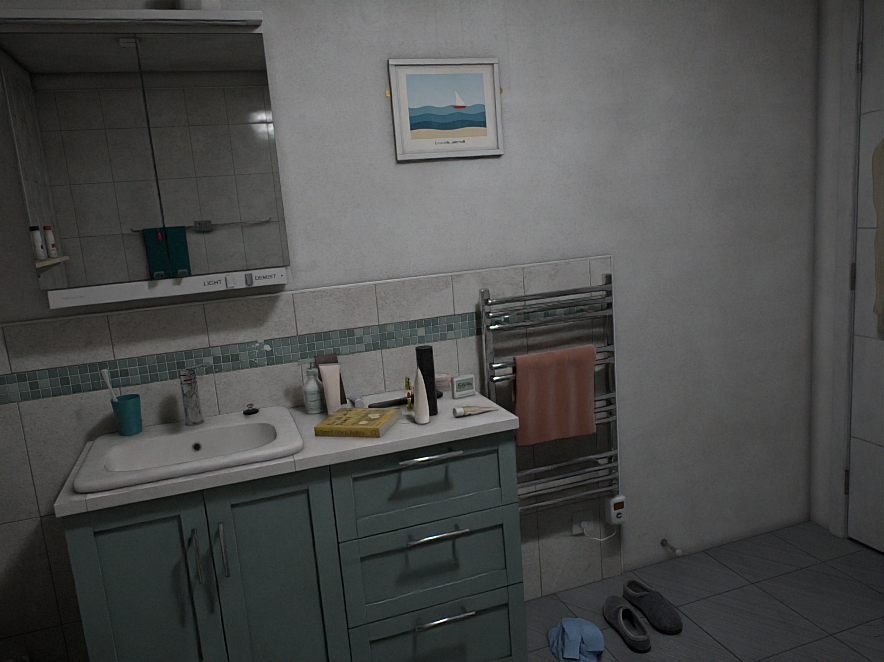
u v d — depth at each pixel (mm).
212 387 2013
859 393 2594
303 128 1999
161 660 1639
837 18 2471
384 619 1810
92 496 1514
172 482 1559
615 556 2585
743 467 2741
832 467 2733
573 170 2303
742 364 2662
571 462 2349
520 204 2258
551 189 2287
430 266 2188
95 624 1569
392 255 2142
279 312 2044
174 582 1622
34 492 1898
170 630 1636
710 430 2658
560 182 2294
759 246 2605
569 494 2378
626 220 2398
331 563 1736
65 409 1892
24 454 1875
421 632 1859
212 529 1625
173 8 1844
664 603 2302
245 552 1668
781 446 2791
